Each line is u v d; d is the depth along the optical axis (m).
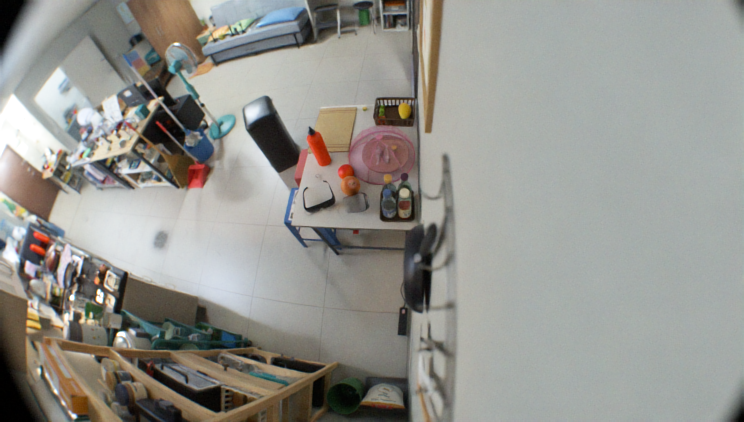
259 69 3.102
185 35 2.950
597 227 0.059
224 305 1.684
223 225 2.006
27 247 0.814
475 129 0.207
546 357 0.077
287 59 3.129
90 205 2.358
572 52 0.063
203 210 2.095
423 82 0.684
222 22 3.120
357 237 1.882
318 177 1.265
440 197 0.446
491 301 0.153
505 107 0.135
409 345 1.514
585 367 0.052
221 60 3.299
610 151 0.053
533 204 0.105
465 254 0.240
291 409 0.916
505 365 0.114
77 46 1.641
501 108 0.142
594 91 0.056
